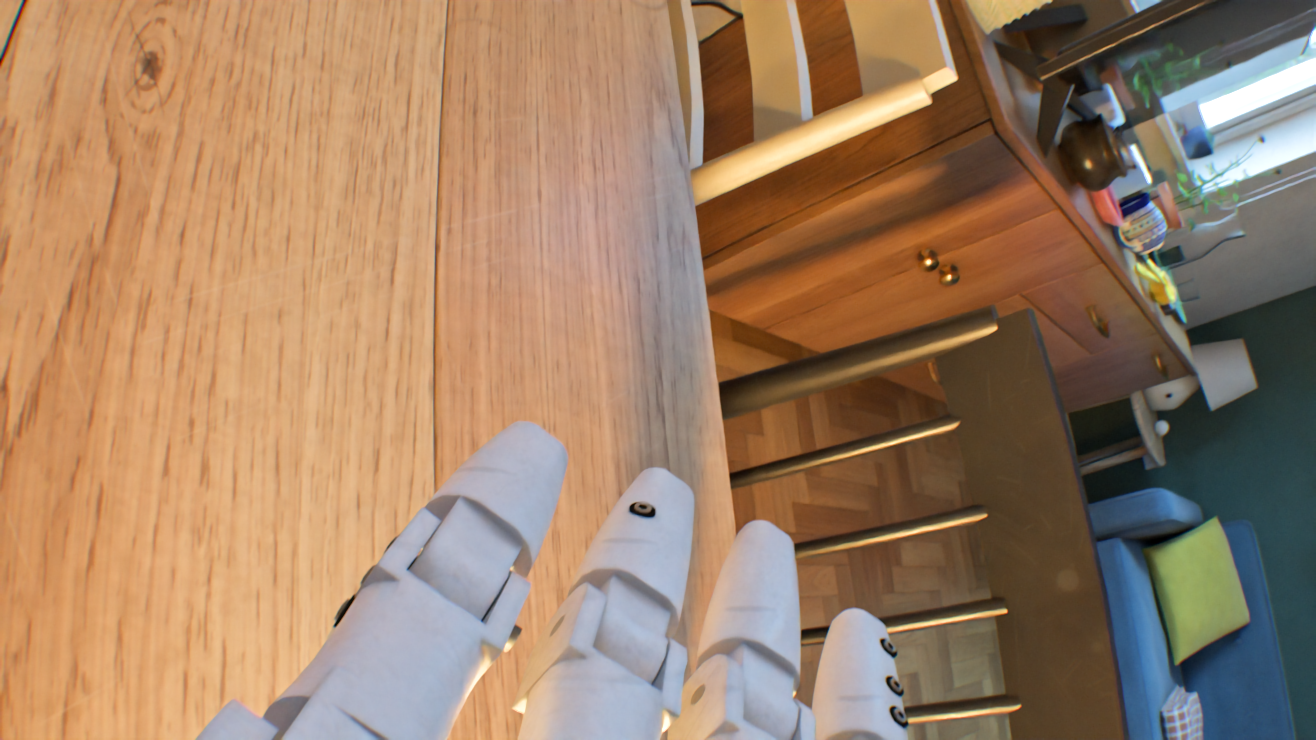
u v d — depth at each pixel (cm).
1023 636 48.5
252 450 22.4
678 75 74.5
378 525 24.8
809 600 172.5
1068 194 113.6
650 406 36.2
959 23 101.6
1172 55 102.3
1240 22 94.3
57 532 17.6
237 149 24.6
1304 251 241.7
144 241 21.5
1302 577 258.2
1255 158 192.7
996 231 121.8
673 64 47.1
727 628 10.6
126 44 22.3
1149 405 285.9
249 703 20.0
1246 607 251.2
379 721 5.6
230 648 20.1
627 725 7.5
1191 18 86.9
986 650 234.5
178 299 21.9
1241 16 91.5
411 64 31.6
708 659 10.2
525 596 8.1
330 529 23.5
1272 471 273.6
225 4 25.5
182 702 18.6
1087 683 44.9
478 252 31.4
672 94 45.9
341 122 28.1
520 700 8.3
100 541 18.4
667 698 8.3
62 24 20.8
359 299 26.7
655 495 11.5
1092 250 130.5
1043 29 124.9
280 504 22.5
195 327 22.1
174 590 19.5
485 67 34.8
